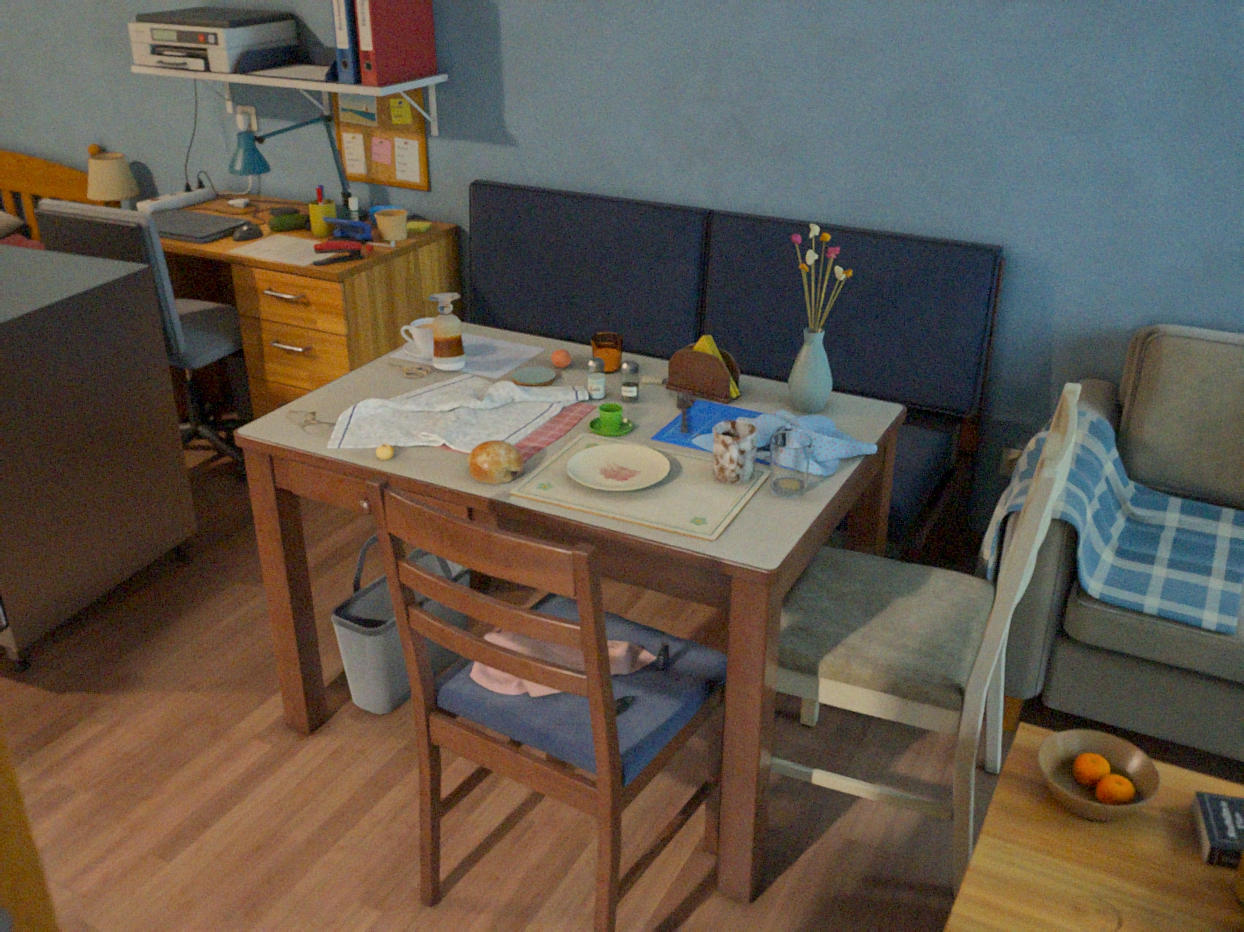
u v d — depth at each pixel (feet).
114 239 11.050
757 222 10.666
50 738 8.834
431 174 12.499
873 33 9.876
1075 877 5.776
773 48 10.311
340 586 10.724
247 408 13.496
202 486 12.475
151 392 10.243
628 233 11.219
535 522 6.922
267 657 9.751
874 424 7.983
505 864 7.712
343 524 11.748
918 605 7.664
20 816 3.065
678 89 10.860
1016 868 5.828
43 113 14.871
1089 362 10.105
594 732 6.040
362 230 11.861
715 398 8.318
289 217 12.266
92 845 7.861
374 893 7.492
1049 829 6.067
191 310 12.804
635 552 6.753
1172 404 8.949
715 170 11.001
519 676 6.078
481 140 12.050
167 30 11.979
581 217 11.410
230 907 7.390
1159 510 8.937
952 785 8.384
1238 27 8.675
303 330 11.533
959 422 10.712
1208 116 8.984
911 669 7.044
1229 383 8.749
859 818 8.091
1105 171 9.465
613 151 11.410
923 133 10.004
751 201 10.956
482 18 11.506
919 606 7.653
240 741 8.805
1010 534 8.125
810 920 7.301
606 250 11.377
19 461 9.070
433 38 11.736
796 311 10.680
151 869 7.671
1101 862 5.864
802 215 10.780
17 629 9.320
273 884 7.558
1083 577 8.029
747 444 7.047
